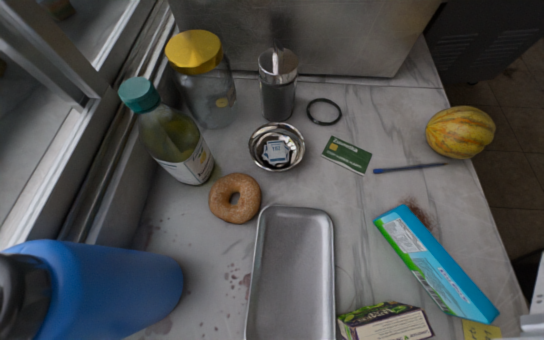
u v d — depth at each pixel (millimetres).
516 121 1601
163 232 356
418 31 400
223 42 444
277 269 330
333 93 492
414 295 319
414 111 471
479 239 355
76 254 159
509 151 1487
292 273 327
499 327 302
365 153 422
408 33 405
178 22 412
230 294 318
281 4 374
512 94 1718
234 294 318
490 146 1504
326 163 414
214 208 351
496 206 1317
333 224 364
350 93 493
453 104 1668
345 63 470
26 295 124
